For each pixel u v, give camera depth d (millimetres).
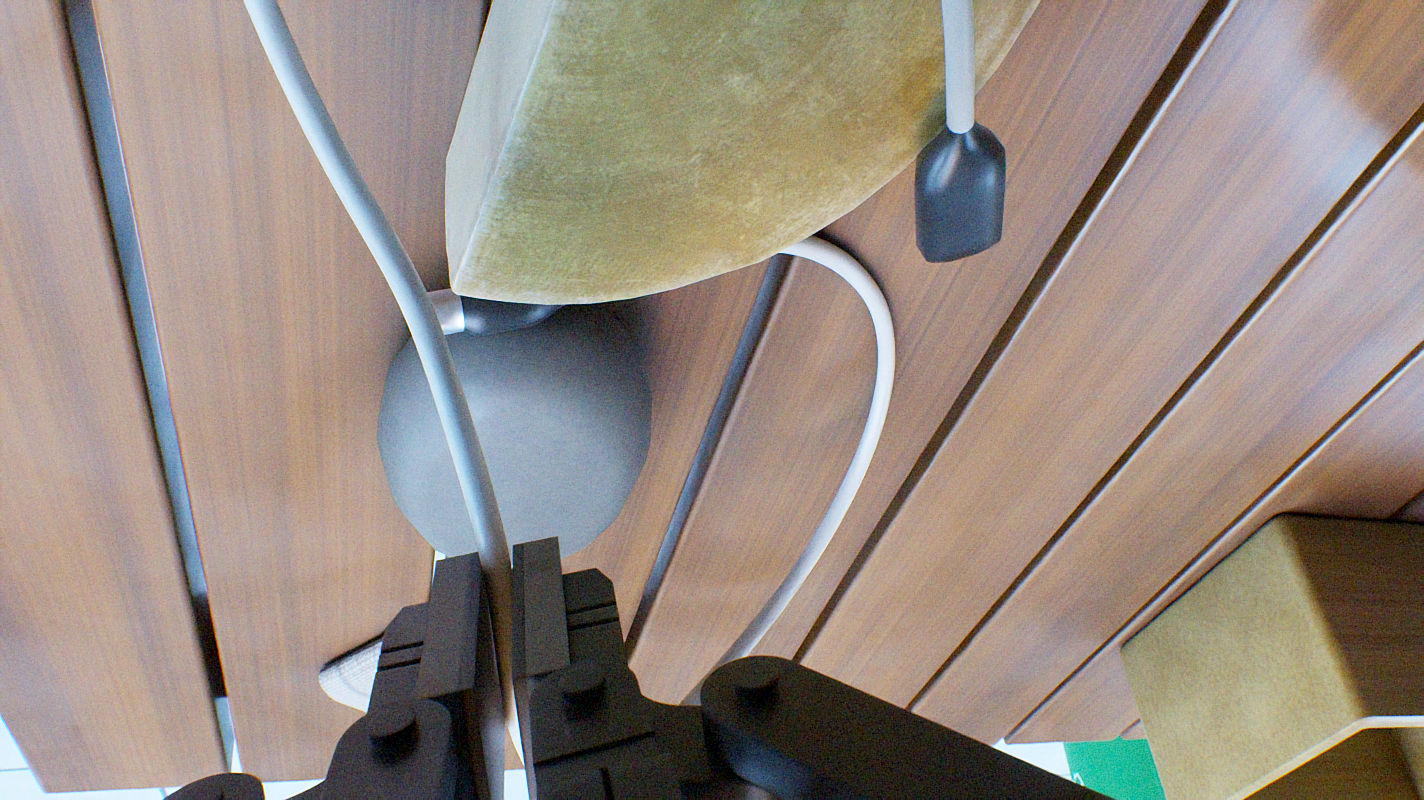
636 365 215
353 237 202
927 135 167
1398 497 353
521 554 148
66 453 235
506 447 206
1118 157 222
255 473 251
